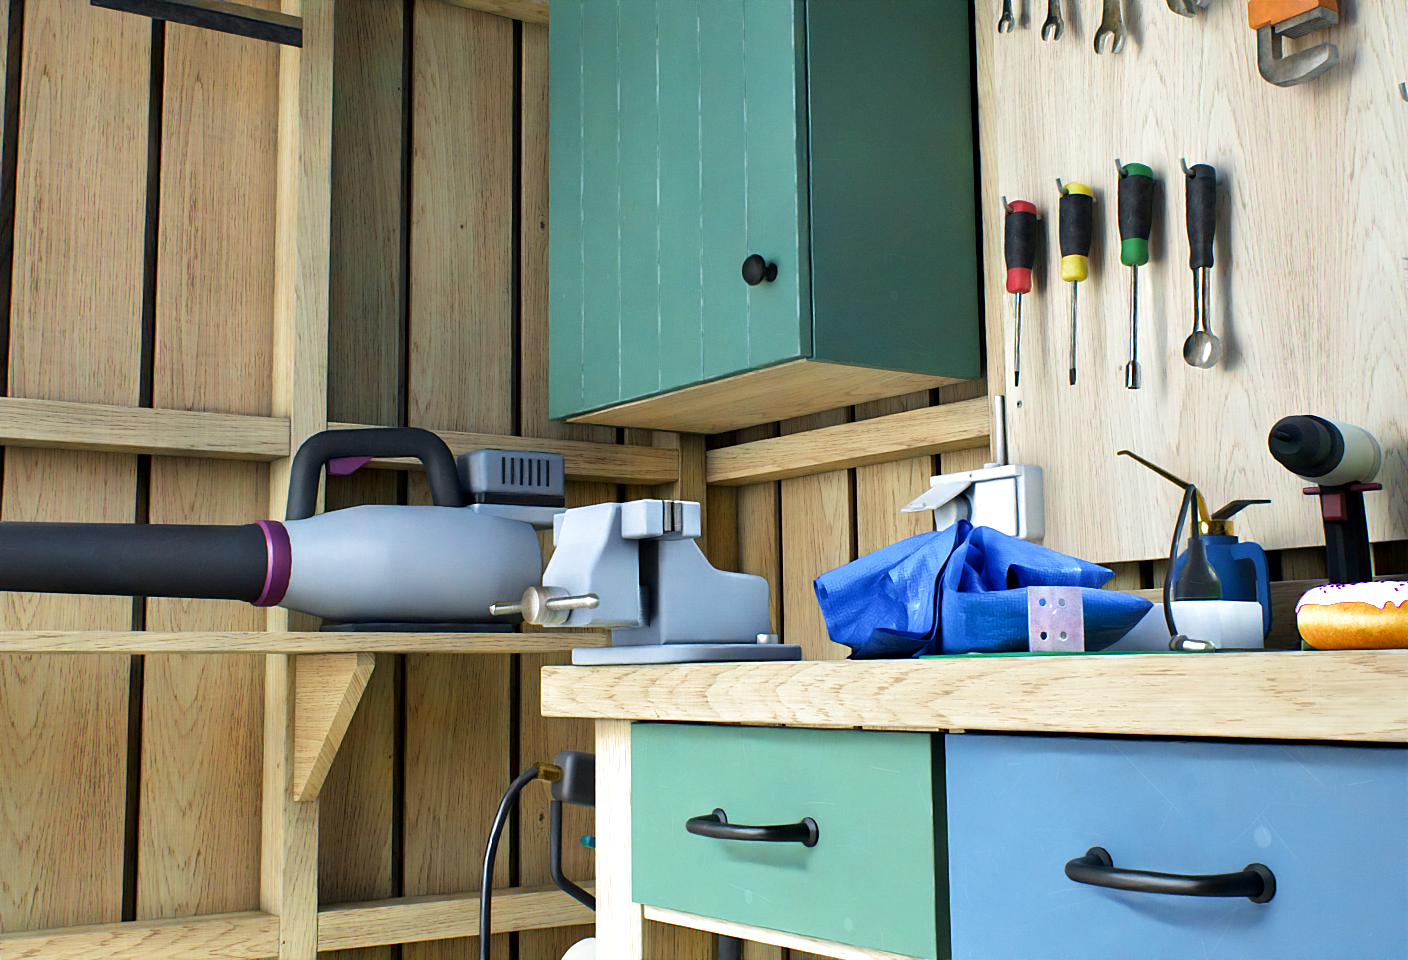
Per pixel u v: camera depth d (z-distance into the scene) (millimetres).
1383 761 835
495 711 2232
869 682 1112
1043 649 1047
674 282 2002
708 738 1309
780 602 2351
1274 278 1601
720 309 1920
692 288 1970
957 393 2071
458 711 2202
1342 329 1536
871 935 1138
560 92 2264
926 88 1941
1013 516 1815
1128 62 1769
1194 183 1637
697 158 1980
